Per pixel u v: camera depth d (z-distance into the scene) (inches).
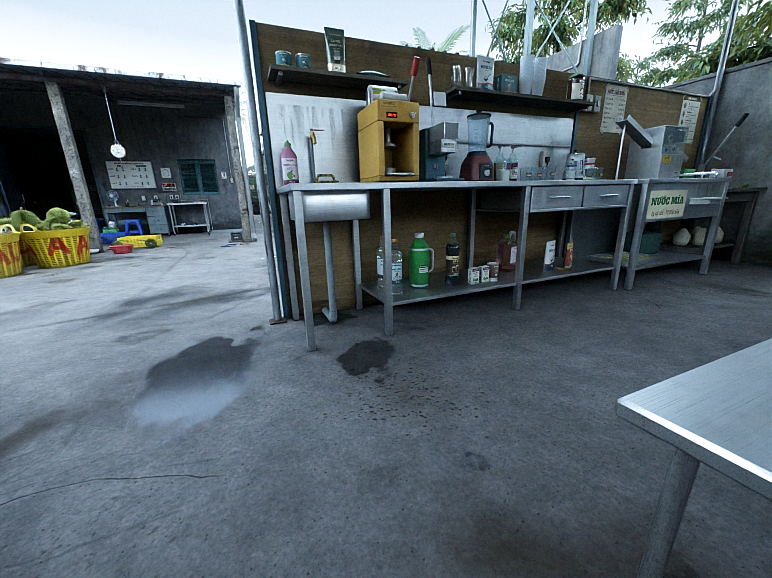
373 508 31.07
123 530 29.74
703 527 28.33
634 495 31.52
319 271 83.32
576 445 38.01
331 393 49.88
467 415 43.85
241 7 62.98
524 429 40.88
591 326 71.71
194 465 36.91
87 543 28.68
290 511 31.04
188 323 81.58
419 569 25.83
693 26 477.94
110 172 313.02
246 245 231.54
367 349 64.01
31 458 38.75
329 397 48.88
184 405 48.08
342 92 75.38
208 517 30.71
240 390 51.48
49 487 34.61
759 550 26.39
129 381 55.23
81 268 162.46
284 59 64.73
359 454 37.73
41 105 285.57
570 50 179.46
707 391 14.45
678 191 95.86
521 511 30.30
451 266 79.61
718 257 134.80
